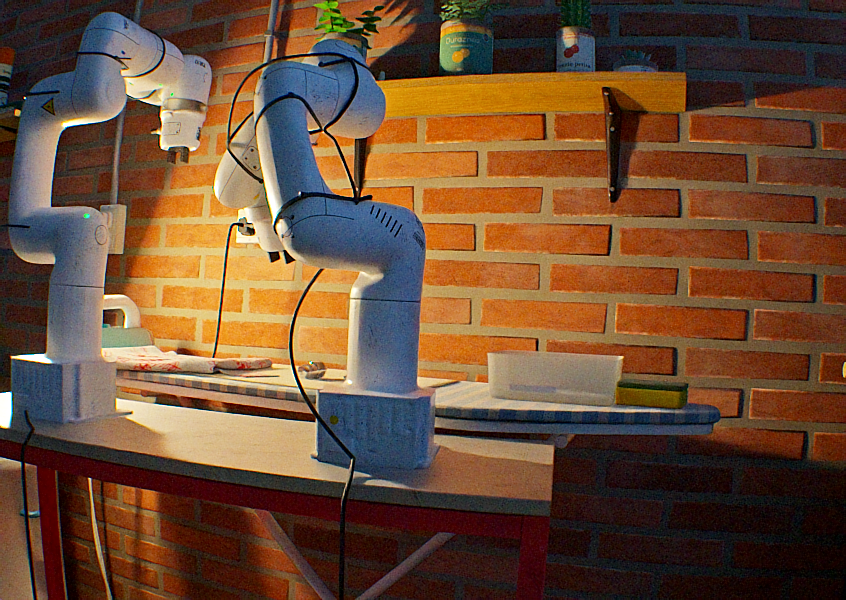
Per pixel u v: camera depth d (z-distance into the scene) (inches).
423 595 55.10
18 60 73.59
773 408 47.01
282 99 29.82
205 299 62.41
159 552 63.93
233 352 61.36
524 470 29.11
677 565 48.91
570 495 51.67
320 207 27.92
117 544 65.89
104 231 34.49
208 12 63.67
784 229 47.18
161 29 65.72
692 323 49.18
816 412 45.95
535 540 24.33
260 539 60.20
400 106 53.77
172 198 64.06
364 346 30.32
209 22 63.66
